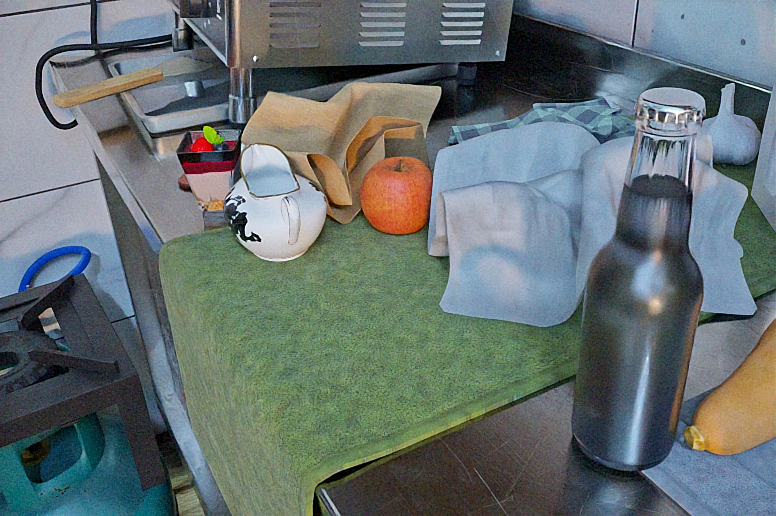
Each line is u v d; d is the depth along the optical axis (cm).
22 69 125.2
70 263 143.2
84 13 126.0
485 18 93.3
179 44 115.8
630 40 90.1
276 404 46.5
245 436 51.4
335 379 48.5
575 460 42.3
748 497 39.3
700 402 45.5
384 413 45.6
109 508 113.0
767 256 58.9
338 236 64.6
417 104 77.0
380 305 55.4
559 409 45.8
